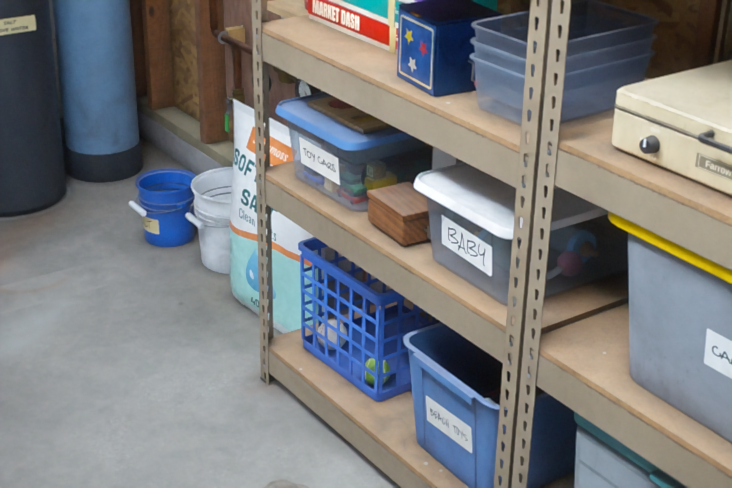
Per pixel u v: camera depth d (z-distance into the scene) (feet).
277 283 10.452
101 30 12.869
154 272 11.626
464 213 7.173
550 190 6.417
